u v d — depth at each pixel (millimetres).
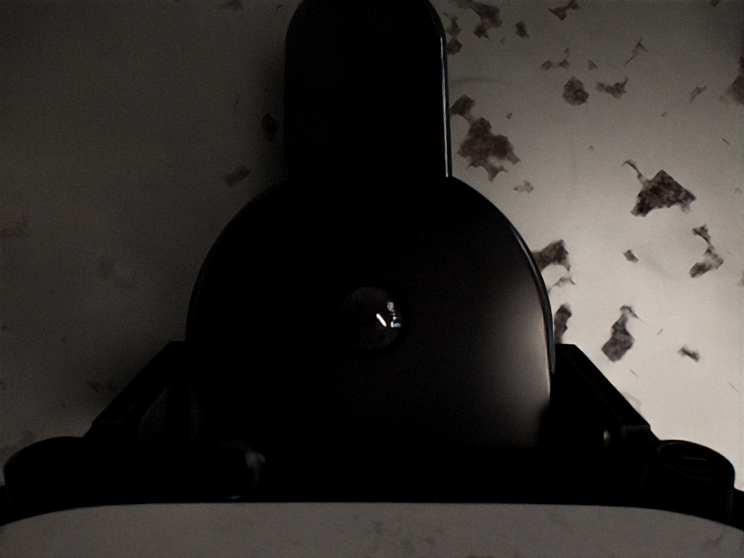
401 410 113
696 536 62
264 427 113
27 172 150
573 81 155
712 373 145
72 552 58
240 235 120
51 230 149
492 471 111
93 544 59
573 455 109
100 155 151
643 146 153
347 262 119
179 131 152
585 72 155
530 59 155
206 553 57
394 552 57
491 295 118
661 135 153
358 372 115
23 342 145
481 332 117
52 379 144
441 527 62
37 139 152
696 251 149
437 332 117
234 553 57
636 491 80
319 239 120
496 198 151
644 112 154
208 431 112
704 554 59
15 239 148
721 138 153
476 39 156
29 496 78
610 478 98
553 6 157
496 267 119
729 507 77
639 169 152
